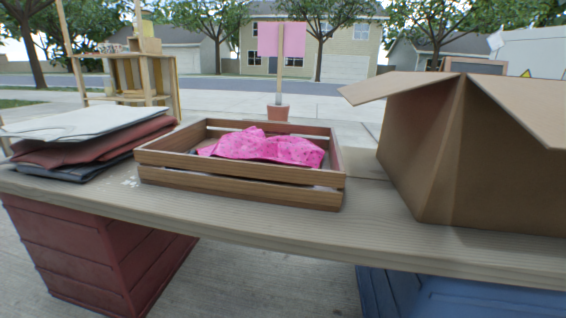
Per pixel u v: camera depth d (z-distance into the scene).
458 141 0.290
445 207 0.326
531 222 0.306
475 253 0.280
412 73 0.391
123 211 0.363
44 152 0.458
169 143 0.504
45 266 0.532
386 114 0.553
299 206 0.377
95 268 0.477
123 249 0.478
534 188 0.289
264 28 1.910
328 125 2.743
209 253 0.795
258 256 0.793
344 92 0.456
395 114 0.489
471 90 0.265
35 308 0.556
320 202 0.365
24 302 0.568
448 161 0.302
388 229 0.328
